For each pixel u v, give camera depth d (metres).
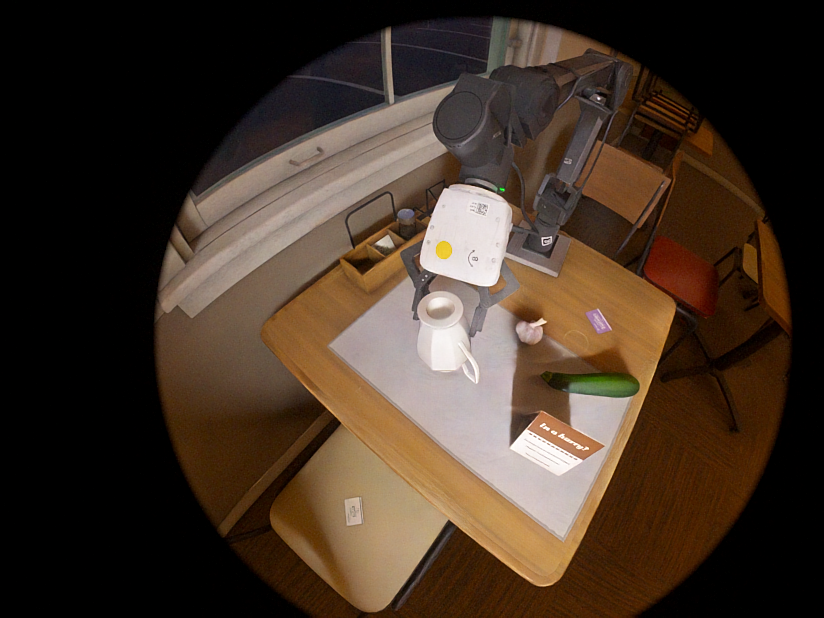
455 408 0.522
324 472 0.685
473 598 0.923
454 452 0.484
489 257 0.325
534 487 0.468
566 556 0.418
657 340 0.648
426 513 0.668
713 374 1.428
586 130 0.498
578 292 0.696
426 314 0.320
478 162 0.283
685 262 1.231
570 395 0.557
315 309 0.598
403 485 0.691
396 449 0.478
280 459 1.007
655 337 0.652
